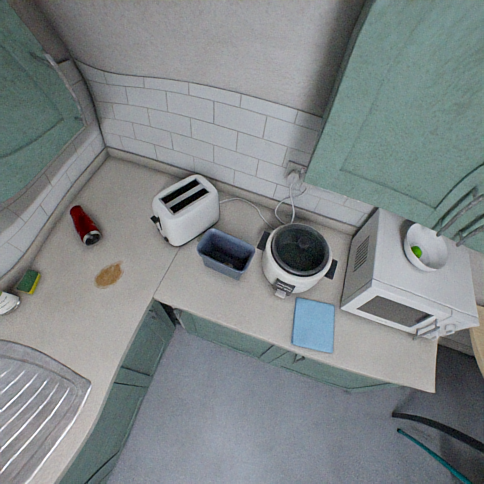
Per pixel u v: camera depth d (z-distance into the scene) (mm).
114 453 1264
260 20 638
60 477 756
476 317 833
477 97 407
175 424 1567
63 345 899
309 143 947
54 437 769
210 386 1708
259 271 1131
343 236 1262
